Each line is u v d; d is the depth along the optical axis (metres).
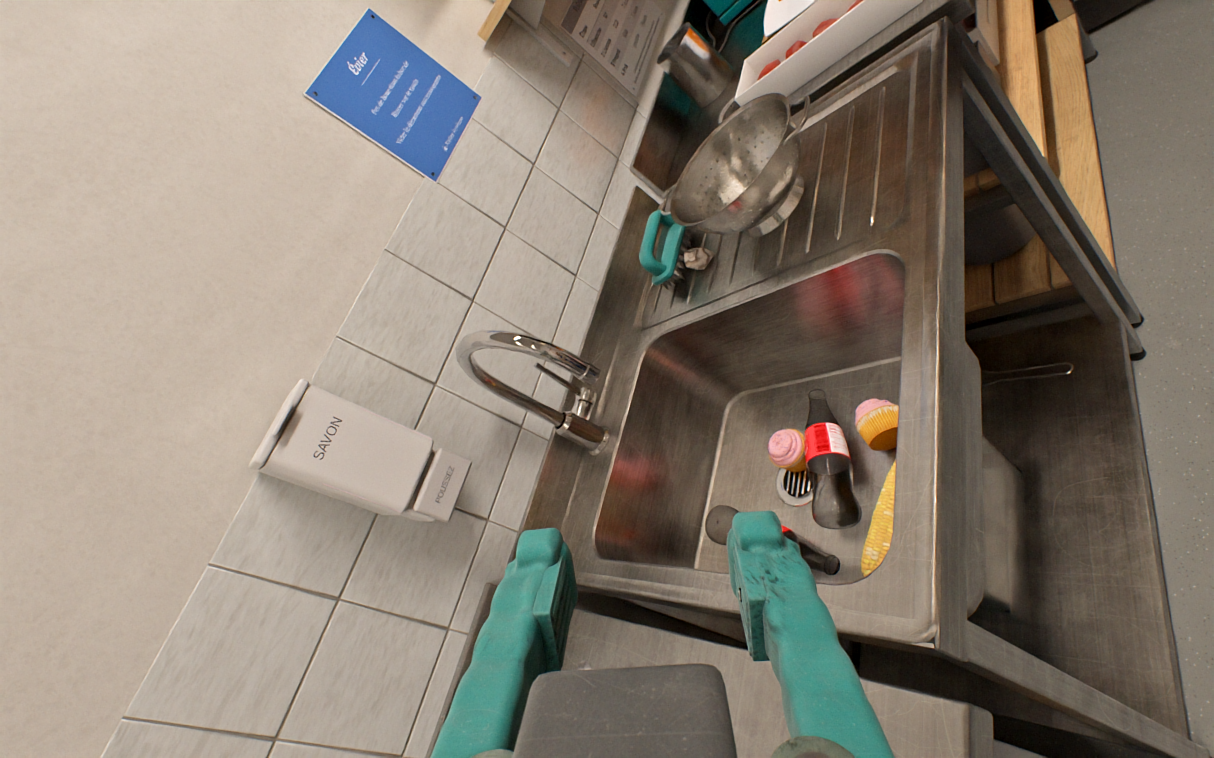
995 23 1.168
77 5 0.654
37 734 0.524
